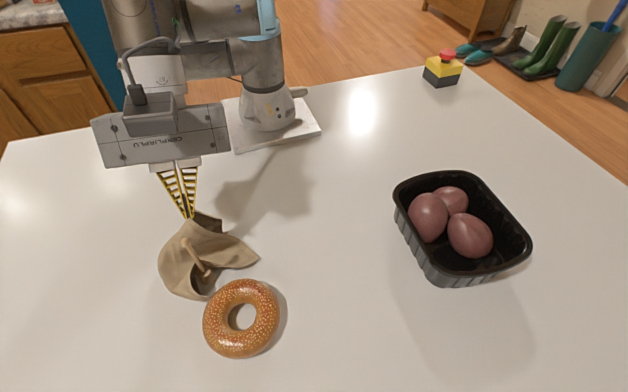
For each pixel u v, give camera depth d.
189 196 0.411
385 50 2.878
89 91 1.275
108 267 0.493
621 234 0.535
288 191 0.597
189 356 0.410
